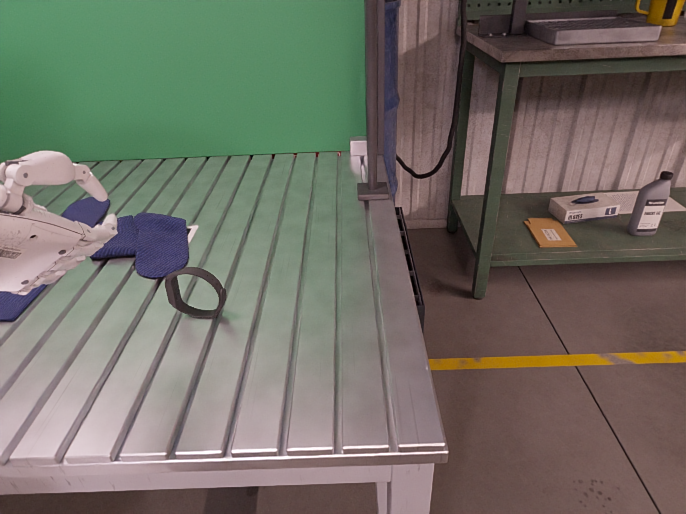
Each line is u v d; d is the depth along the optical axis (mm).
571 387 1431
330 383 511
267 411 482
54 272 405
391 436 465
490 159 1525
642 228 1794
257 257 737
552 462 1223
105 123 1093
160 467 456
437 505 1139
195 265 724
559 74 1369
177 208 899
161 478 482
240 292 660
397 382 508
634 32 1316
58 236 357
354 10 973
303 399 494
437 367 1521
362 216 842
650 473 1187
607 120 2045
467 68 1850
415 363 531
